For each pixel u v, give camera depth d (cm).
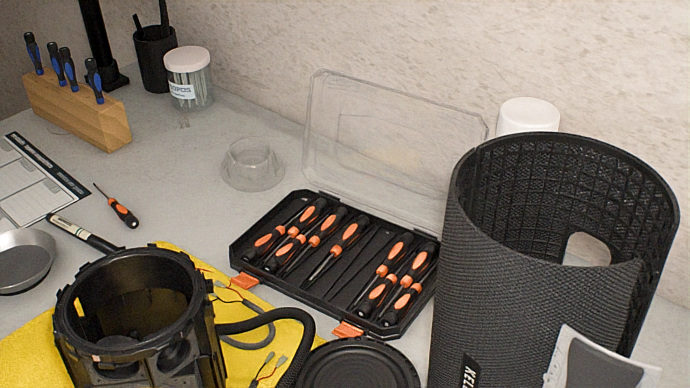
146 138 101.8
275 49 100.7
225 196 90.0
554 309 40.4
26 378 66.4
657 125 65.6
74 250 82.1
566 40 67.9
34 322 72.0
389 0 81.2
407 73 85.0
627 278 39.3
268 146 99.2
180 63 102.9
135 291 62.4
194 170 94.8
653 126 66.0
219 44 109.9
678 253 70.9
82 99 97.7
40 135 103.3
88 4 105.5
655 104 64.7
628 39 63.4
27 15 158.4
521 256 39.3
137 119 106.2
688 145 64.4
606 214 51.3
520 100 71.4
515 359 44.0
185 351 55.8
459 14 75.3
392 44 84.3
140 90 113.7
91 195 90.8
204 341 56.2
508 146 50.2
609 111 68.5
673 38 60.5
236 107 108.4
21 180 93.6
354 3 85.3
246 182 92.3
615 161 48.4
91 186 92.4
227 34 107.1
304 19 93.1
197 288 55.8
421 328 71.2
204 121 105.2
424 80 83.7
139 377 54.6
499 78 75.9
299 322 71.8
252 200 89.1
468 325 45.4
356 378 62.7
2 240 80.9
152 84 111.7
